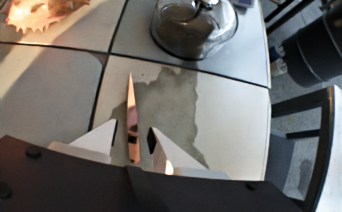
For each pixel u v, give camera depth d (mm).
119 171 65
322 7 1718
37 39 194
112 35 214
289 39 1232
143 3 232
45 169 51
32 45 196
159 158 125
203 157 206
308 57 1050
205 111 217
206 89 223
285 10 1487
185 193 62
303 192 1124
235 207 57
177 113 210
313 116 1275
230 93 228
